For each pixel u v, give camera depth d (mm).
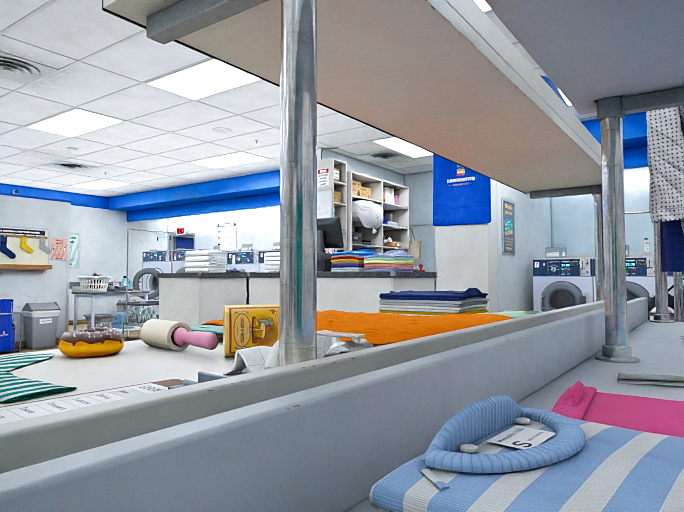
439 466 216
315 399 275
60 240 8102
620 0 545
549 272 6377
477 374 458
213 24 596
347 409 297
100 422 244
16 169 8928
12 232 7537
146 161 8311
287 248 440
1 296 7418
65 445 231
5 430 216
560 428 253
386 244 8234
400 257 3926
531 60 4433
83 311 11495
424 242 9095
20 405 527
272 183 9044
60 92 5199
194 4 529
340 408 292
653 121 1382
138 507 190
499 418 265
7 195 7515
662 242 1533
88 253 11620
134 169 8927
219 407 303
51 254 7987
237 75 4746
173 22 549
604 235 846
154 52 4273
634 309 1335
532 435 248
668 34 621
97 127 6397
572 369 753
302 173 441
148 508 193
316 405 275
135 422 259
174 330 995
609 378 686
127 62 4472
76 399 553
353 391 303
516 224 6500
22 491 159
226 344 851
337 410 289
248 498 234
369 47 656
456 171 5835
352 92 817
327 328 1038
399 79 763
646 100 816
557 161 1306
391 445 336
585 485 199
